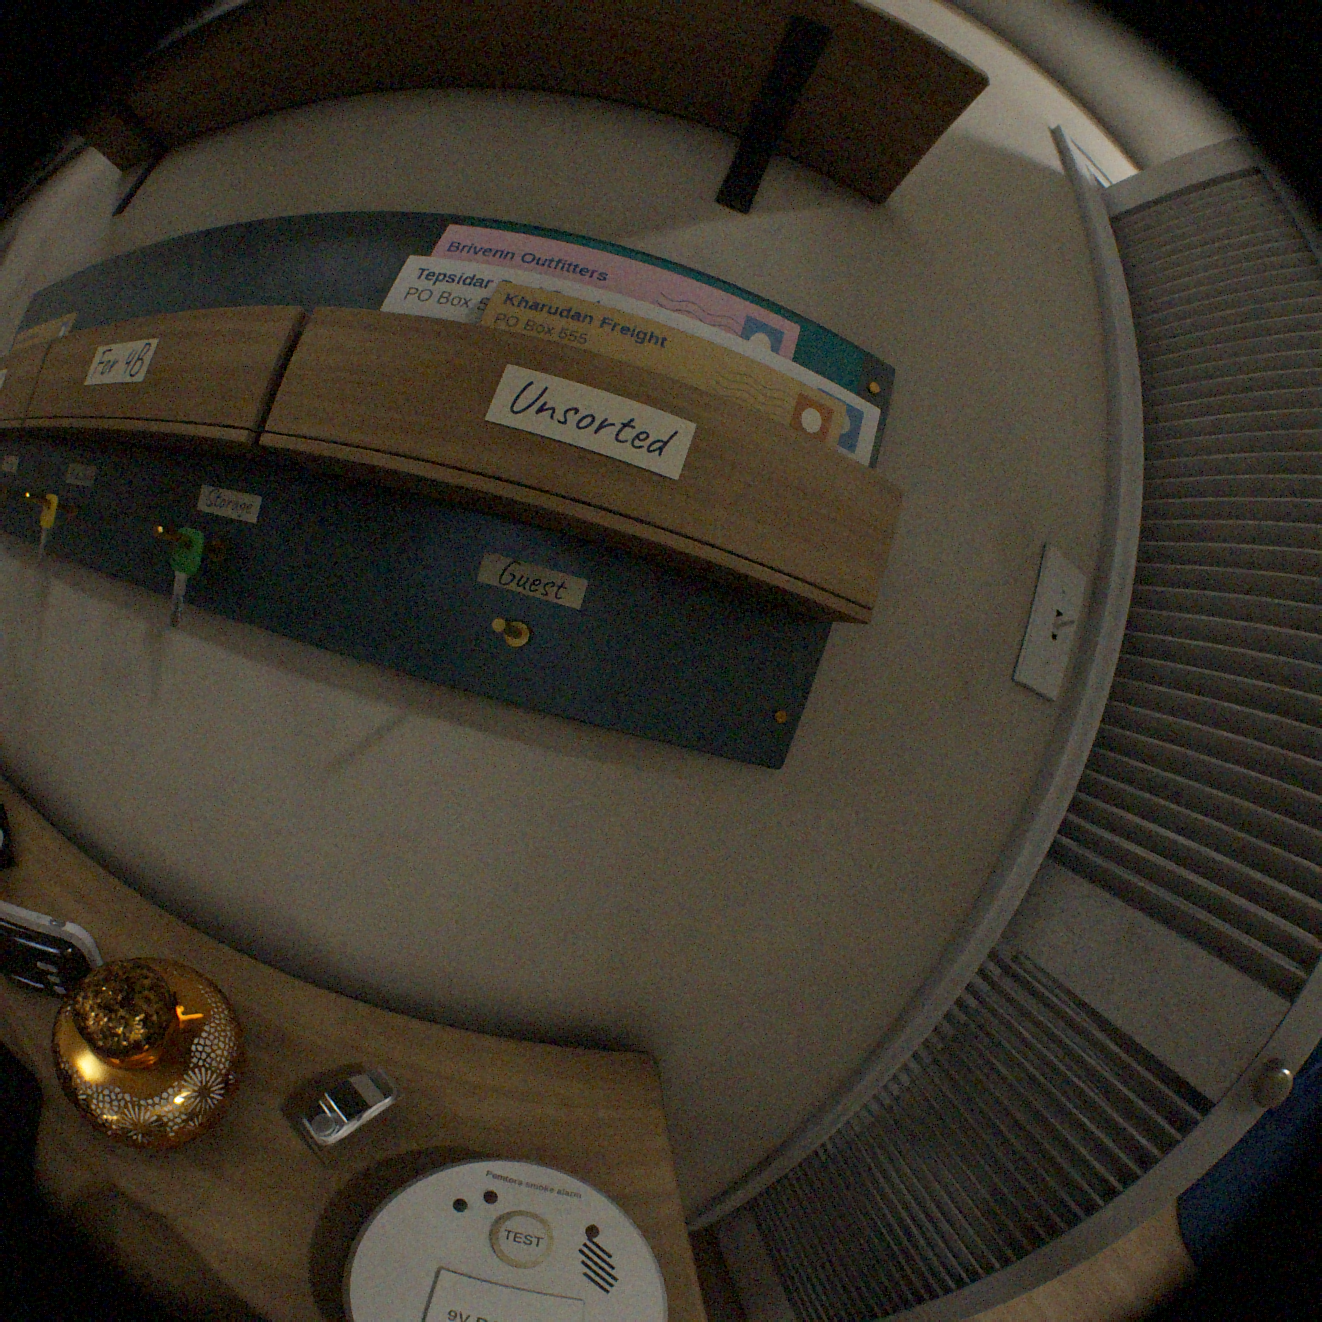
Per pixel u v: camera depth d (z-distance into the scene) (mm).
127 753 157
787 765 221
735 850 227
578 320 129
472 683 177
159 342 82
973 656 230
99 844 158
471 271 122
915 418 195
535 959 223
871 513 148
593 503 133
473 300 125
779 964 254
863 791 234
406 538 160
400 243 127
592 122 129
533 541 170
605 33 71
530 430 125
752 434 136
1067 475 219
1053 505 221
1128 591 242
